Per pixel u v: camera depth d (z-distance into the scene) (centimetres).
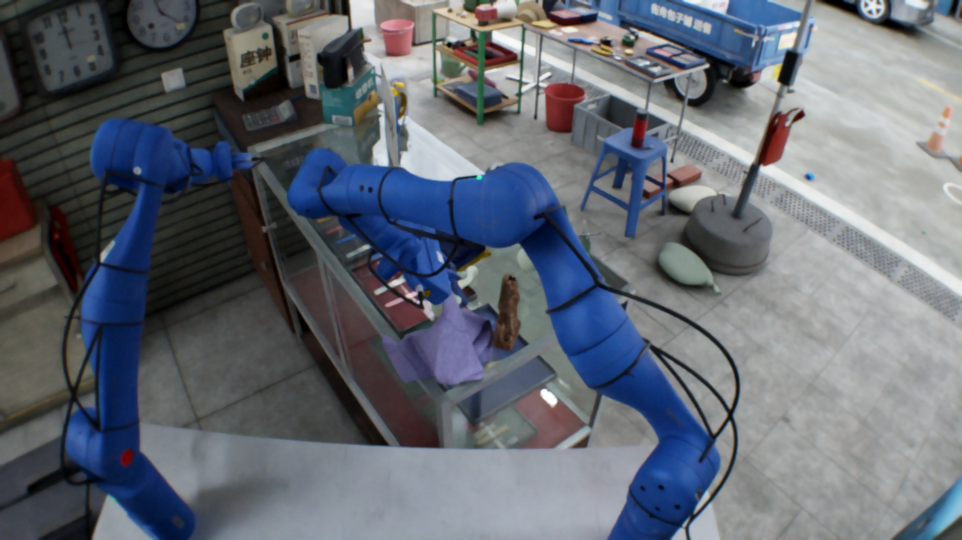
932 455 186.3
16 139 161.8
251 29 190.4
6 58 142.3
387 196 71.2
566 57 515.2
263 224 194.3
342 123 185.1
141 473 71.1
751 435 201.9
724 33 380.2
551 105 380.4
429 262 91.2
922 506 168.2
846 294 267.4
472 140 378.9
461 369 105.4
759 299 263.8
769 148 252.2
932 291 269.5
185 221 229.1
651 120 362.9
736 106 449.0
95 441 61.3
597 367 65.0
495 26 362.7
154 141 64.6
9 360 166.3
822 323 250.6
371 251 90.5
